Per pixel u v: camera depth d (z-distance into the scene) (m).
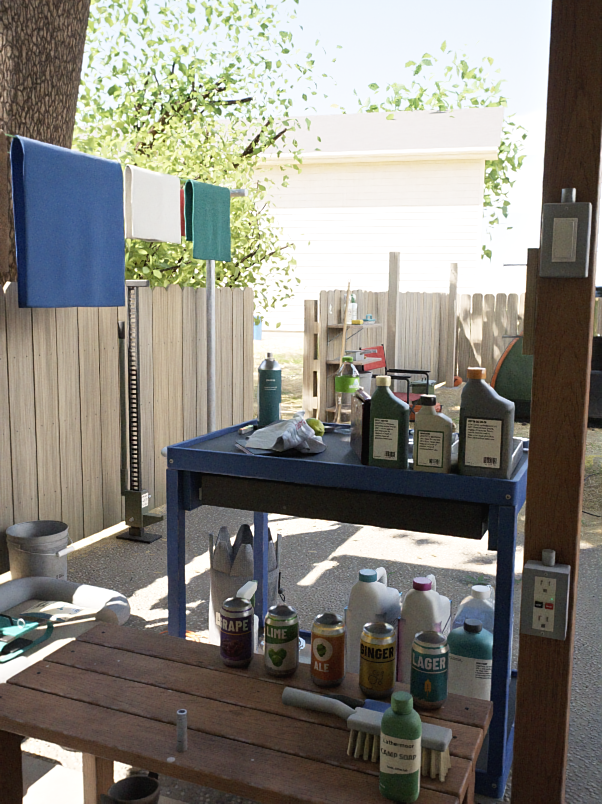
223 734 1.311
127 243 6.492
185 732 1.258
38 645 2.512
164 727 1.329
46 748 2.068
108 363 3.777
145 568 3.411
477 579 3.321
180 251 7.474
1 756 1.407
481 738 1.319
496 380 7.423
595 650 2.668
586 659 2.602
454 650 1.810
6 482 3.204
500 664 1.606
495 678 1.614
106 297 3.246
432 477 1.613
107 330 3.753
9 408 3.198
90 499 3.713
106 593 2.821
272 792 1.167
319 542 3.791
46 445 3.409
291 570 3.407
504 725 1.619
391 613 2.053
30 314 3.271
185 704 1.404
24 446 3.287
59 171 2.917
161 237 3.582
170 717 1.360
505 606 1.588
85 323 3.598
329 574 3.362
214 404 4.503
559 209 1.258
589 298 1.299
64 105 3.721
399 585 3.242
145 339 4.047
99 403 3.730
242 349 5.055
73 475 3.590
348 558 3.546
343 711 1.260
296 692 1.298
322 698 1.280
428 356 9.642
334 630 1.451
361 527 4.049
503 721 1.618
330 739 1.299
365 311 7.300
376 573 2.020
